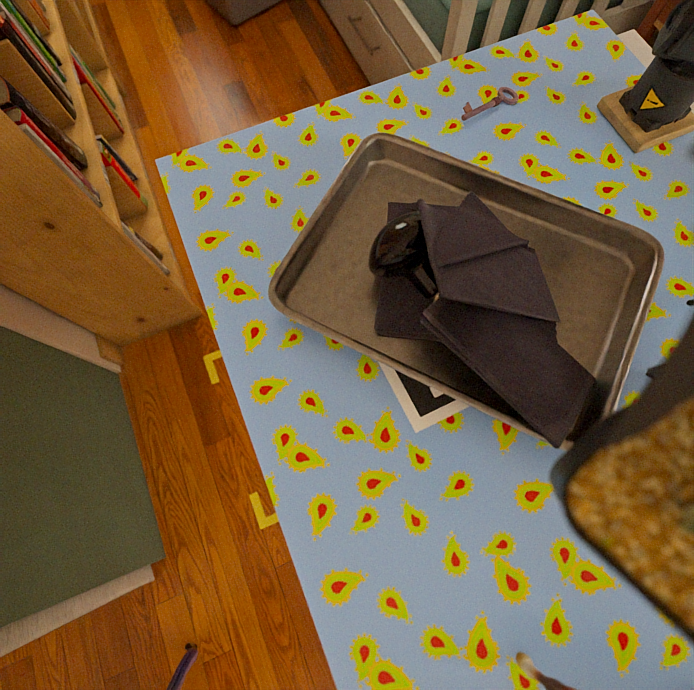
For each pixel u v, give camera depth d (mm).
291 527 349
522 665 302
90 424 1031
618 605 325
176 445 1211
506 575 333
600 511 145
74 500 865
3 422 768
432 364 390
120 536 963
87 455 969
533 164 461
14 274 866
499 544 341
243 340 403
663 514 141
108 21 1789
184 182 465
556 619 323
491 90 496
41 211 758
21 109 739
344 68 1669
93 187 907
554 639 319
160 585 1095
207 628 1062
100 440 1044
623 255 420
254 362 396
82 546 833
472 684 311
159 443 1214
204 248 437
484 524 346
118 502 1010
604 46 514
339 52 1697
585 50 513
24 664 1046
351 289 417
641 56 512
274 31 1745
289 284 412
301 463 365
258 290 420
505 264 372
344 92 1628
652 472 143
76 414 993
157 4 1816
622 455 149
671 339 393
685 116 455
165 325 1301
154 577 1102
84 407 1036
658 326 397
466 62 512
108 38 1756
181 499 1163
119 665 1040
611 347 382
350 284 419
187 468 1189
